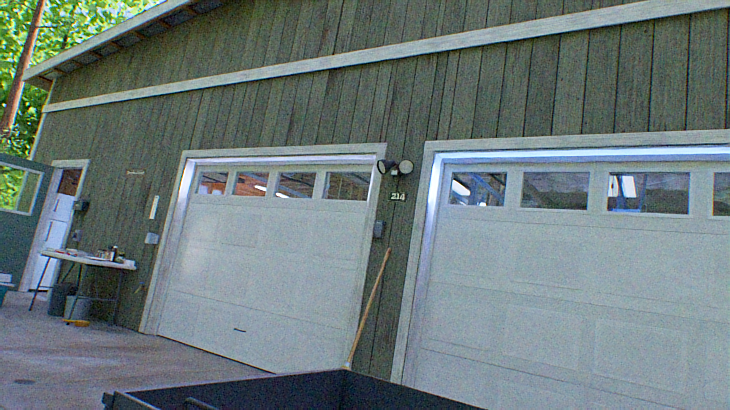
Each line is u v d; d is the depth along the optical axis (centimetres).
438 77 400.5
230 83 551.1
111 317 549.4
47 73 834.6
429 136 390.9
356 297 388.3
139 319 539.7
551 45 353.0
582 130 325.6
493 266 349.4
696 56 298.9
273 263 468.6
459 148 370.9
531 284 332.2
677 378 274.9
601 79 327.1
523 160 353.9
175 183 563.5
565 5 354.8
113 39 678.7
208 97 573.9
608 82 324.1
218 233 524.0
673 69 304.2
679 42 306.2
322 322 419.1
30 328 457.8
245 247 495.6
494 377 329.8
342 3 487.5
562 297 319.3
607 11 332.5
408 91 413.8
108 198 641.7
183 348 486.4
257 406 153.4
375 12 458.6
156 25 670.2
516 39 366.3
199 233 541.1
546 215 338.2
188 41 630.2
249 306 471.2
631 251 303.7
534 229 340.3
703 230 286.2
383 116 422.0
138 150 630.5
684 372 274.0
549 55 351.9
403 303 364.1
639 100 310.6
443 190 387.2
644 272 297.0
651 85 309.1
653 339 285.9
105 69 742.4
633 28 324.0
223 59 576.5
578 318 310.7
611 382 292.1
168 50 652.5
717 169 289.4
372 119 427.9
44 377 308.2
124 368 365.6
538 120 344.2
